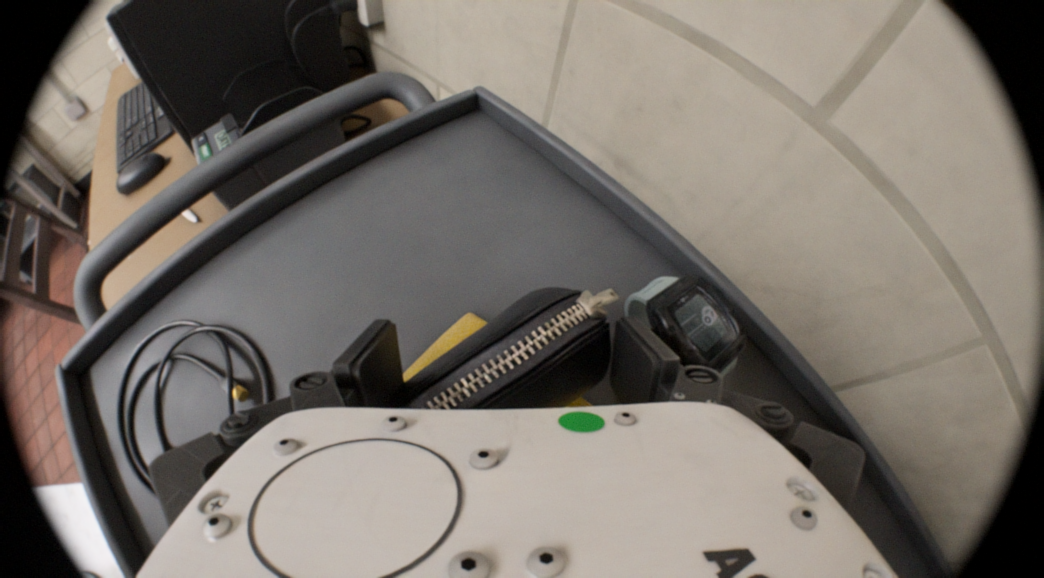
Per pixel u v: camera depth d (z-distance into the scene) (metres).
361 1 0.366
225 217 0.201
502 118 0.286
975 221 0.099
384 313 0.210
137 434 0.146
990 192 0.084
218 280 0.203
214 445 0.061
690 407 0.062
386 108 0.488
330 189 0.246
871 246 0.169
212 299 0.197
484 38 0.315
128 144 0.394
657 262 0.251
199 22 0.252
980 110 0.069
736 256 0.273
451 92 0.427
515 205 0.258
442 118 0.282
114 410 0.147
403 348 0.202
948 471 0.161
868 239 0.169
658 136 0.258
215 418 0.165
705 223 0.278
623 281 0.240
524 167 0.276
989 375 0.115
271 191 0.215
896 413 0.202
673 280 0.175
